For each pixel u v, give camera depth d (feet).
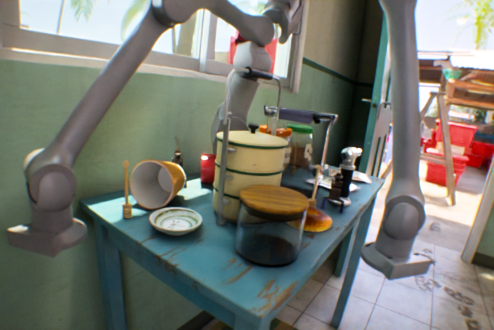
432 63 26.207
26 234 1.197
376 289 4.968
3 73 1.387
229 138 1.728
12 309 1.670
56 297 1.927
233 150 1.683
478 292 4.925
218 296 1.175
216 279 1.262
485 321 4.143
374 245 1.559
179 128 2.641
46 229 1.271
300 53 4.358
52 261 1.860
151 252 1.420
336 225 1.982
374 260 1.462
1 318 1.622
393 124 1.401
